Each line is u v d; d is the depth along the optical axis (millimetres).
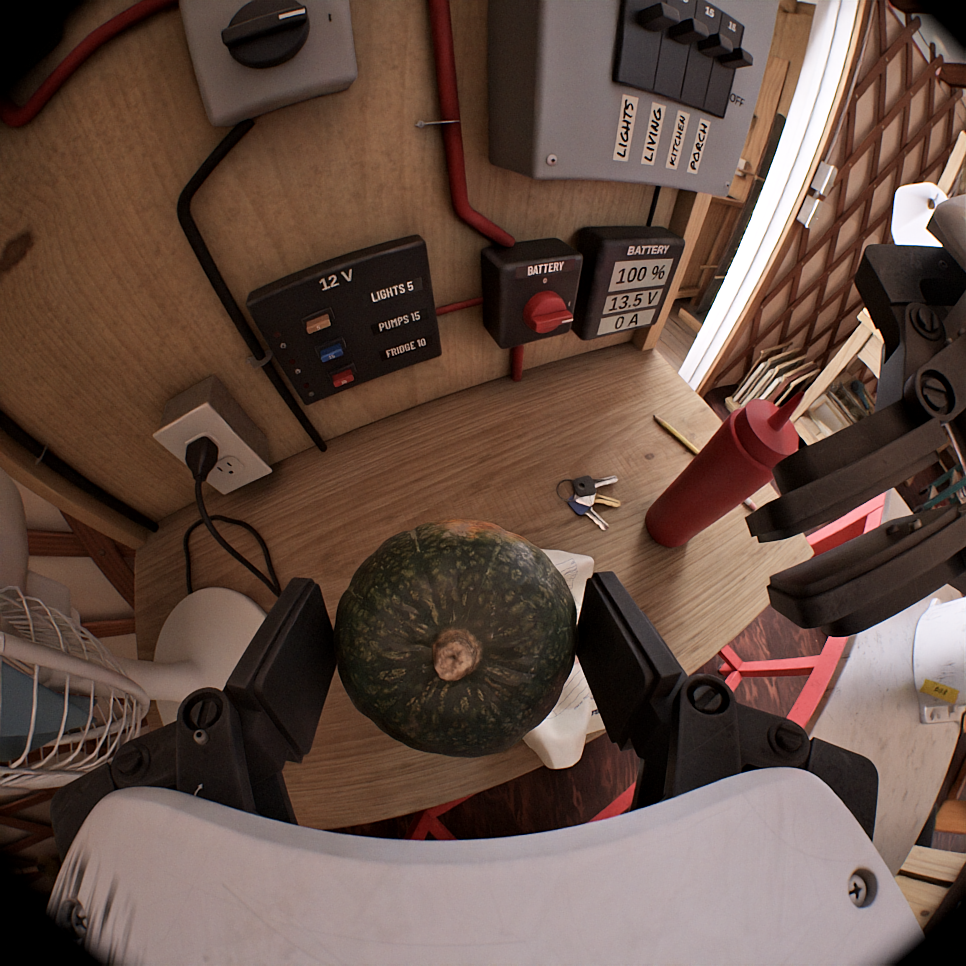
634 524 326
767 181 656
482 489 346
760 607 274
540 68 98
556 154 150
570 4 61
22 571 61
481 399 408
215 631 234
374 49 92
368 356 284
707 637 264
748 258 902
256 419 298
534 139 140
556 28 76
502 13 79
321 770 202
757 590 283
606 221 280
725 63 85
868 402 1305
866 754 136
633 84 108
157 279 142
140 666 140
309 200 167
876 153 374
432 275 268
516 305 278
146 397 202
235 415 257
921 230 331
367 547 313
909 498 1290
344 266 205
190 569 282
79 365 134
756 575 292
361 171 167
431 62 113
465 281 288
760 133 942
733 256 1525
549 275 262
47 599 79
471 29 96
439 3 69
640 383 427
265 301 194
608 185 243
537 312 277
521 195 230
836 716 170
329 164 152
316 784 194
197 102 67
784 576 52
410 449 371
